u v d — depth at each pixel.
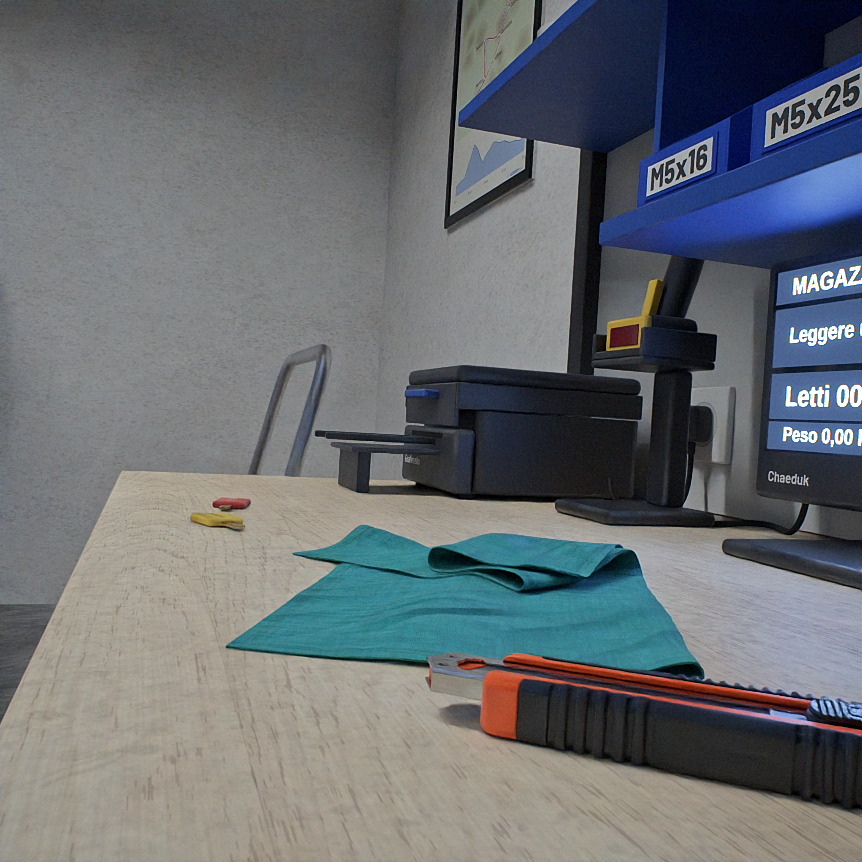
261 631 0.320
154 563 0.450
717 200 0.578
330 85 2.400
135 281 2.252
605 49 0.855
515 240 1.565
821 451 0.612
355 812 0.181
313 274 2.405
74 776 0.190
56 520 2.212
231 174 2.322
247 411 2.361
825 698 0.224
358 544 0.530
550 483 0.951
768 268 0.789
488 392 0.923
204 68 2.288
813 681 0.301
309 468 2.423
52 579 2.214
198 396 2.316
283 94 2.359
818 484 0.615
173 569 0.436
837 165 0.484
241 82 2.321
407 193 2.281
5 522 2.172
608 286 1.161
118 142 2.225
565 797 0.195
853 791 0.195
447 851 0.167
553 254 1.410
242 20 2.315
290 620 0.340
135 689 0.250
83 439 2.226
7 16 2.127
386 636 0.311
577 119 1.056
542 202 1.462
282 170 2.366
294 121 2.371
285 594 0.394
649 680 0.236
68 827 0.167
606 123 1.064
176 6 2.258
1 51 2.126
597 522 0.779
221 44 2.299
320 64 2.389
